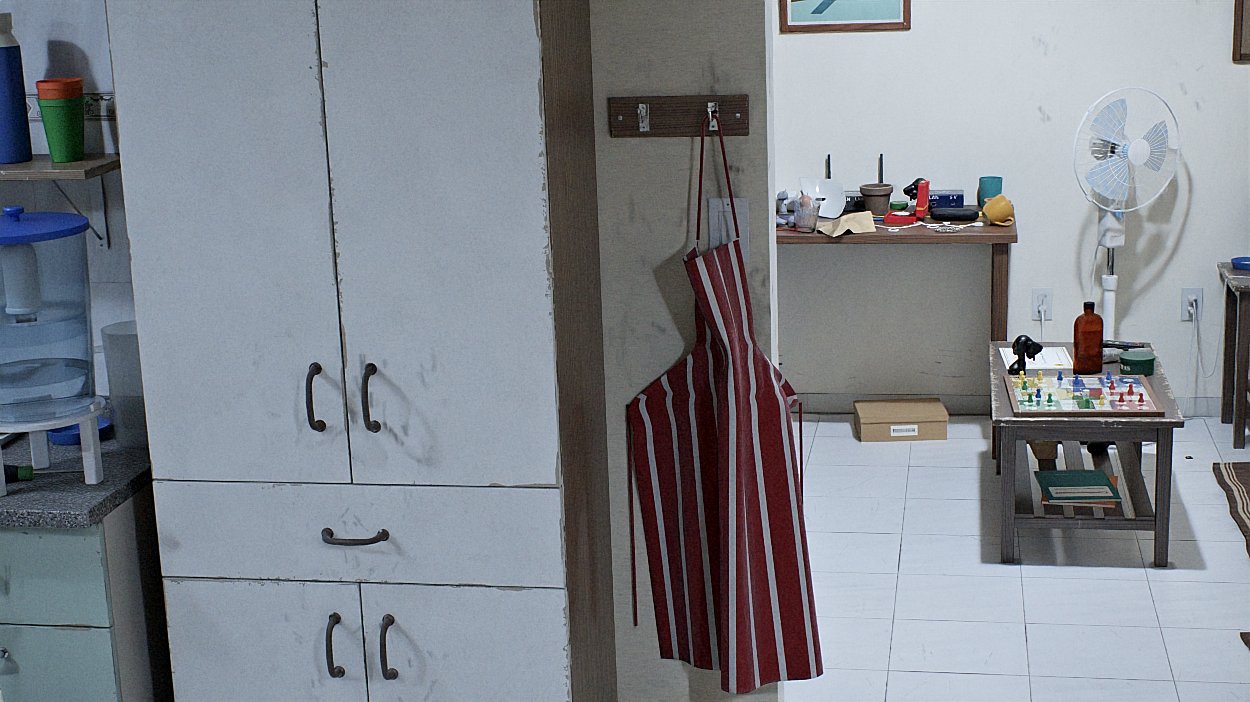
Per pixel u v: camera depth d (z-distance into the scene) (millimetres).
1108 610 4791
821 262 6590
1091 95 6293
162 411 3086
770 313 3279
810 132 6488
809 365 6687
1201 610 4768
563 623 3050
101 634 3138
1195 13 6172
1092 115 6308
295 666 3156
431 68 2868
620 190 3273
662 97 3204
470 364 2972
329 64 2895
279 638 3149
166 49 2936
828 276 6598
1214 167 6278
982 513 5568
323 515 3080
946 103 6383
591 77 3219
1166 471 5014
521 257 2915
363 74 2889
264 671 3169
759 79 3185
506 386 2970
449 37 2851
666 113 3209
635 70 3218
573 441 3089
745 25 3167
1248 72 6187
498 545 3038
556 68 2943
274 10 2890
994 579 5035
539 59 2836
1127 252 6396
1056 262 6446
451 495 3031
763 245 3252
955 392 6617
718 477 3211
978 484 5840
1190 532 5339
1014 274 6481
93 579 3116
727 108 3188
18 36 3402
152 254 3023
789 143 6510
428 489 3036
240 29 2907
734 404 3156
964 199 6450
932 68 6364
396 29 2863
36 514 3060
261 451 3072
